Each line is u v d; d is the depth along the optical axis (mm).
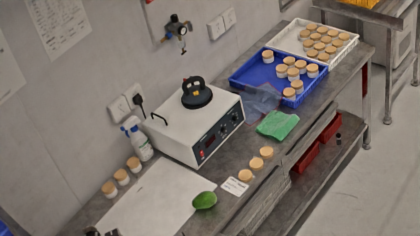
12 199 1583
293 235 2707
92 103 1813
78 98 1739
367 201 2852
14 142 1523
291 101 2233
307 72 2394
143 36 1935
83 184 1906
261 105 2263
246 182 1984
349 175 2984
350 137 2887
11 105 1464
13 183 1568
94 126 1864
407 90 3493
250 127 2196
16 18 1363
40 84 1552
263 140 2139
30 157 1611
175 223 1852
